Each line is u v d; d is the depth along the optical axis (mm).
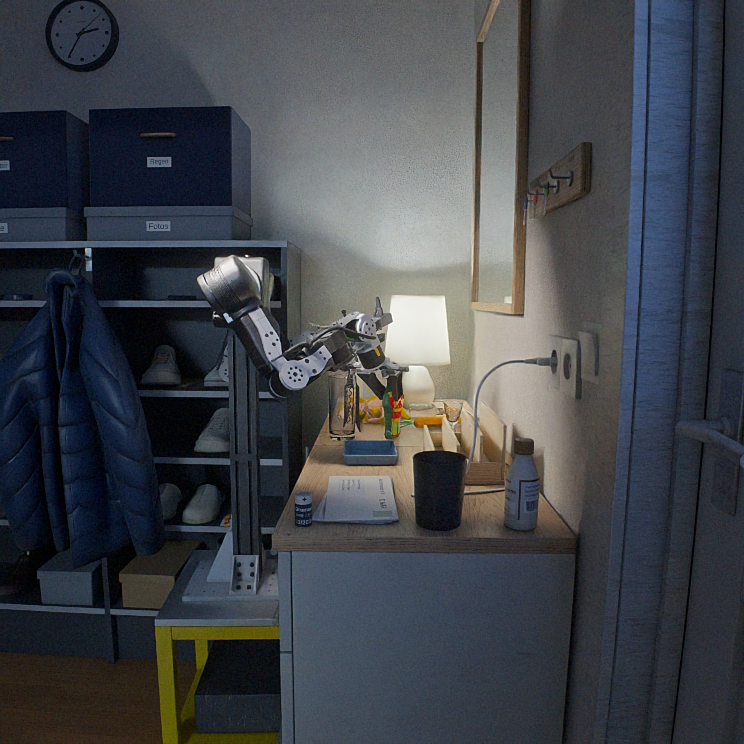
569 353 892
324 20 1906
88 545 1611
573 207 906
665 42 631
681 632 696
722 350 633
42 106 1950
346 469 1164
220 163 1685
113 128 1679
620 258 682
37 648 1873
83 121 1785
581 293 869
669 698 707
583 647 784
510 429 1344
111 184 1698
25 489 1613
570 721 875
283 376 1157
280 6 1903
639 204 656
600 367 745
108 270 1805
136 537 1635
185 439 1988
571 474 906
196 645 1605
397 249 1989
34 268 1992
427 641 852
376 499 964
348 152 1955
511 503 856
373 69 1923
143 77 1935
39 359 1543
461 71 1919
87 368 1534
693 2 625
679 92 637
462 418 1295
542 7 1072
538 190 1051
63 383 1566
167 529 1786
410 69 1921
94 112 1675
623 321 673
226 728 1348
